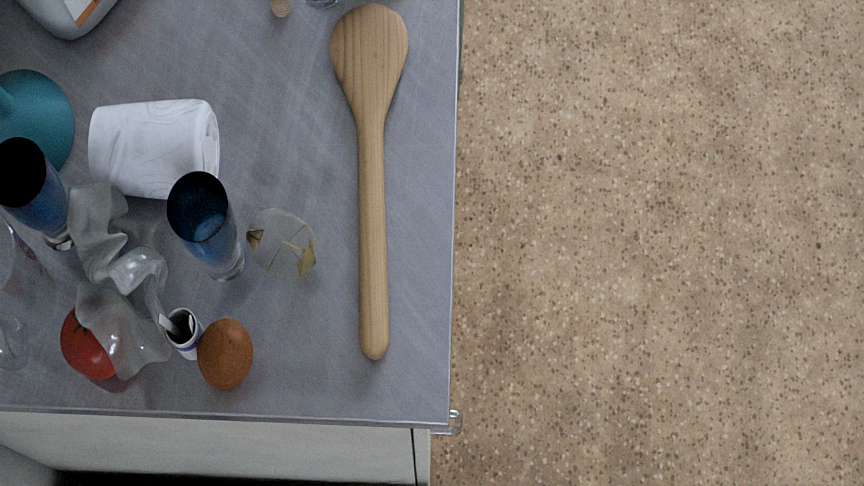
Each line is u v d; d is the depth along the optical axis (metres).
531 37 2.217
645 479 2.048
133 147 1.143
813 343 2.099
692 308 2.111
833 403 2.077
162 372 1.173
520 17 2.226
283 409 1.166
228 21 1.251
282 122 1.228
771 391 2.080
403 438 1.265
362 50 1.223
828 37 2.220
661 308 2.111
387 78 1.214
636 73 2.203
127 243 1.200
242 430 1.258
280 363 1.175
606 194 2.154
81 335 1.124
